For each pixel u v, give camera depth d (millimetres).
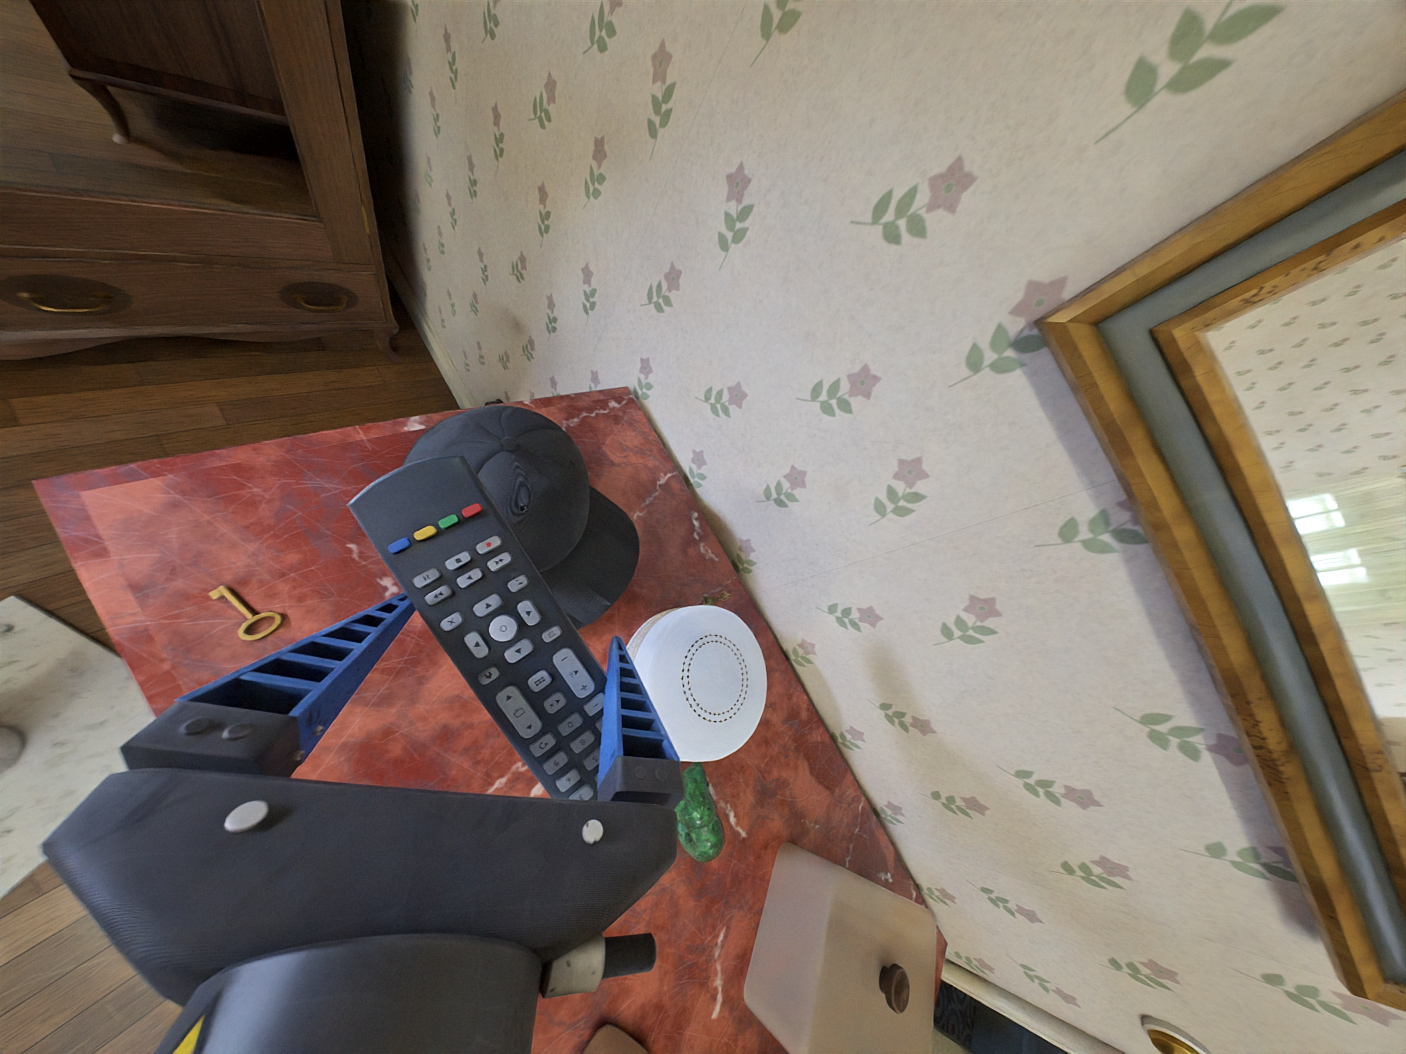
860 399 353
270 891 57
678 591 485
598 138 428
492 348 895
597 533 428
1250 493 189
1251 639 211
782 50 273
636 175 415
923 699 444
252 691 90
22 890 517
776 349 391
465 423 286
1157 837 316
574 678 158
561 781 150
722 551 555
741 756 458
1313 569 186
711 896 379
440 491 148
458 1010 51
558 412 465
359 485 316
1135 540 254
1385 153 124
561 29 396
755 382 427
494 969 58
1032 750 371
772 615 578
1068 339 211
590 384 662
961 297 268
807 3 250
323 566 285
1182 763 283
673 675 355
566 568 391
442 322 1073
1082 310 201
